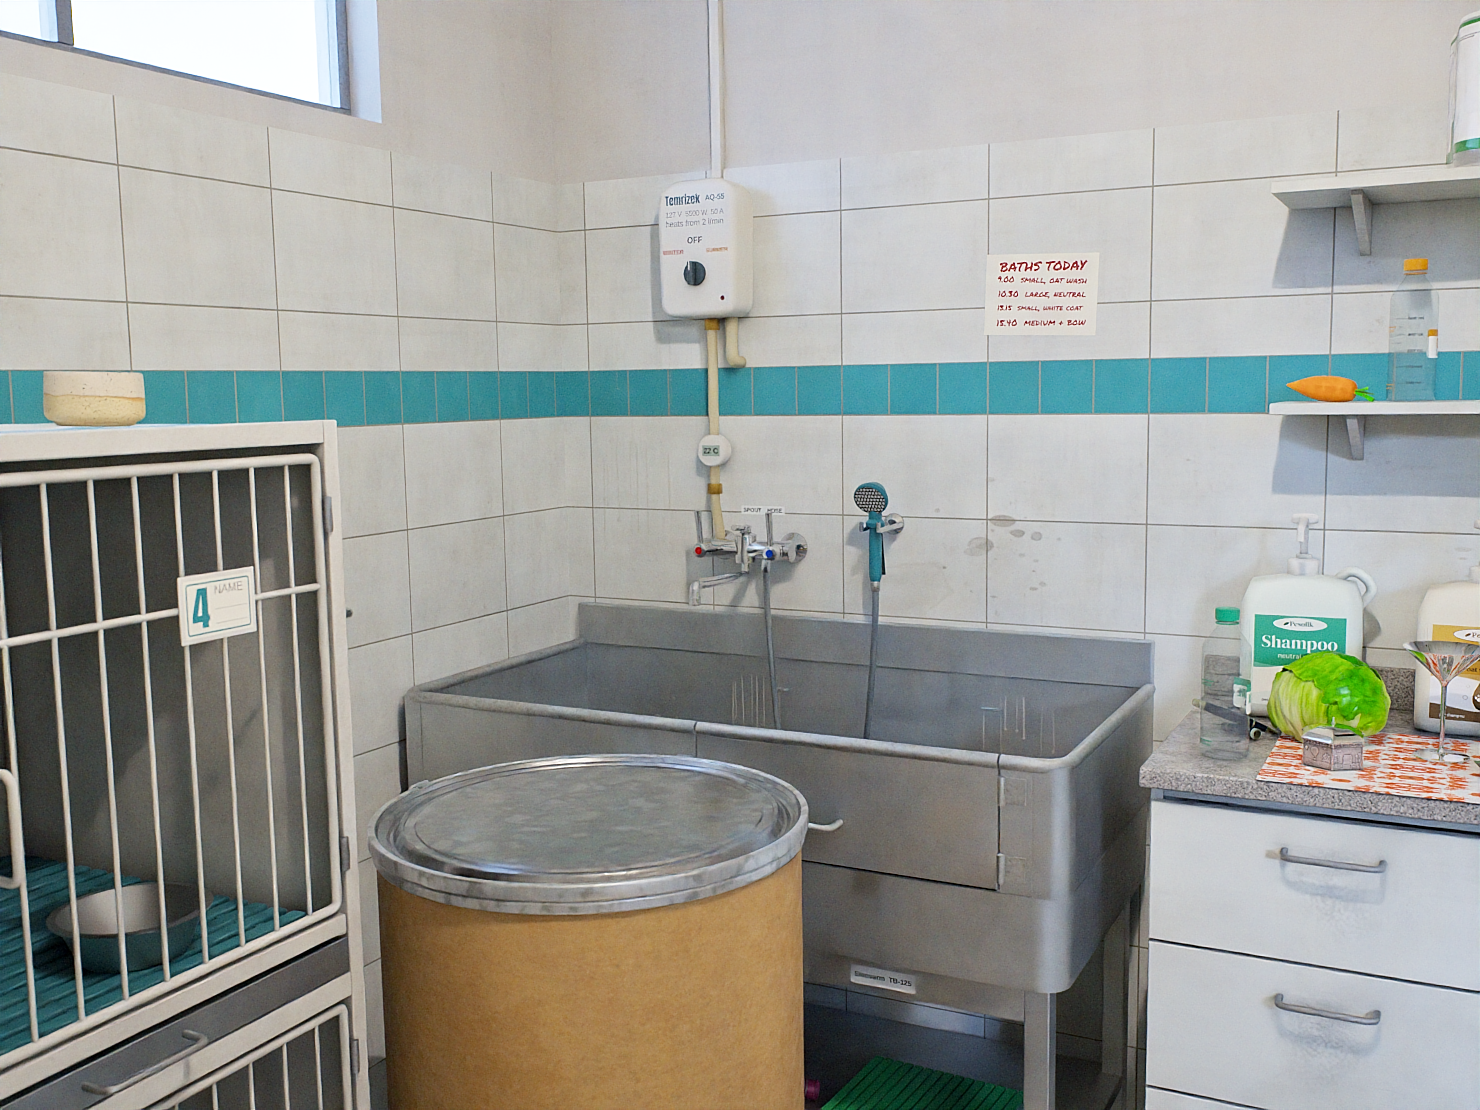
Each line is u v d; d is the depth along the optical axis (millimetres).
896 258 2739
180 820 1807
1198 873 2069
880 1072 2635
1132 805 2472
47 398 1566
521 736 2511
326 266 2479
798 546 2887
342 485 2536
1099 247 2560
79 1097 1355
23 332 1971
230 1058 1523
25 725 1929
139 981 1511
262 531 1683
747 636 2956
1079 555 2640
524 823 1836
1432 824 1932
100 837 1883
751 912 1712
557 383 3111
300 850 1714
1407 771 2017
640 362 3031
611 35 2985
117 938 1500
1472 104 2074
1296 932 2014
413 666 2727
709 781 2017
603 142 3023
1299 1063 2033
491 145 2888
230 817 1763
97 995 1484
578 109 3042
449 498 2801
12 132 1944
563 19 3034
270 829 1569
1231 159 2440
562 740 2471
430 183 2713
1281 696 2175
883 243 2748
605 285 3049
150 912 1650
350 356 2541
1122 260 2544
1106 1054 2648
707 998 1676
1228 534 2513
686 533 3026
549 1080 1638
